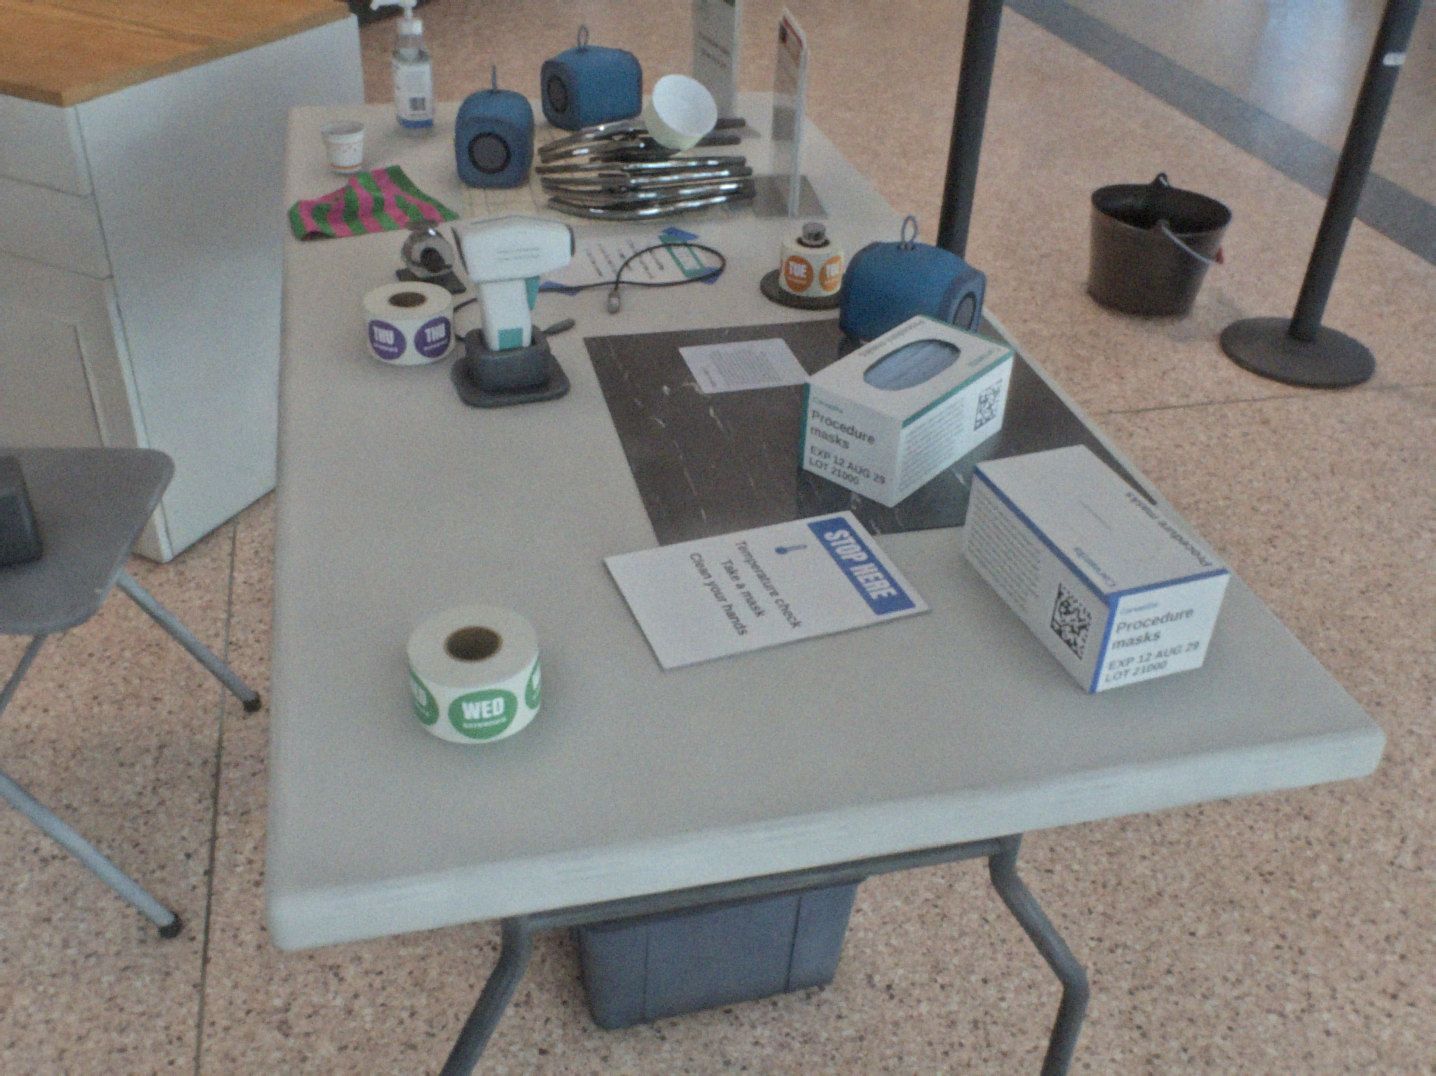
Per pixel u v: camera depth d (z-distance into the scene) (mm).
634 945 1500
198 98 2086
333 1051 1554
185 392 2233
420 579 1061
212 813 1845
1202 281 3268
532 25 5244
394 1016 1595
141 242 2063
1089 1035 1611
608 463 1213
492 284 1253
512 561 1085
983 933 1729
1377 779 1990
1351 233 3782
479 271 1237
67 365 2151
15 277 2100
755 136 1963
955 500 1182
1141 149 4309
